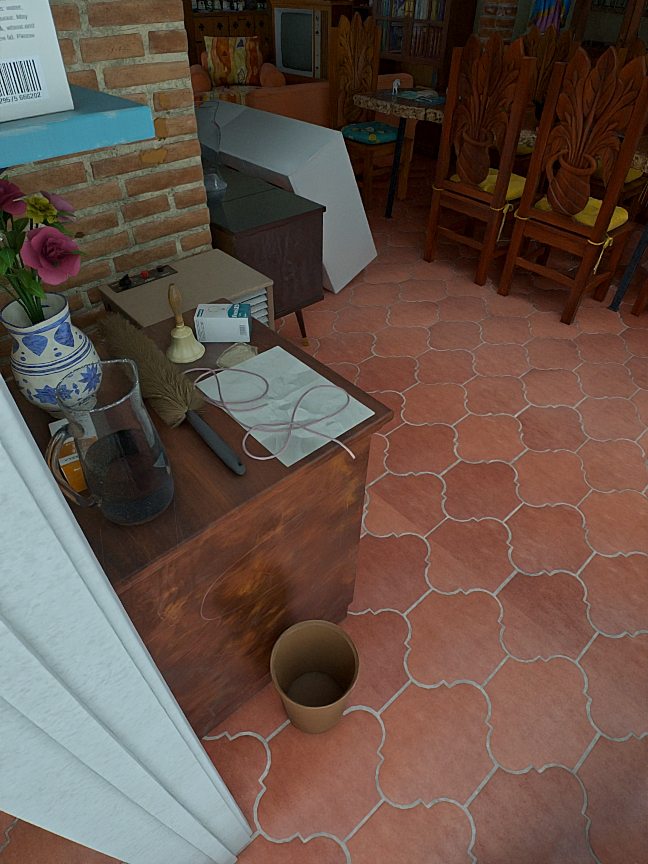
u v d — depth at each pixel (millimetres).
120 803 505
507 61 2275
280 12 5409
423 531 1675
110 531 743
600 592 1514
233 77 5377
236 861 1027
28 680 294
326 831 1072
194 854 814
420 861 1032
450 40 4298
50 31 274
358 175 4521
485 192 2682
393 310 2734
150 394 915
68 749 363
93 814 476
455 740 1213
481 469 1885
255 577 955
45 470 258
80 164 1419
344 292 2872
